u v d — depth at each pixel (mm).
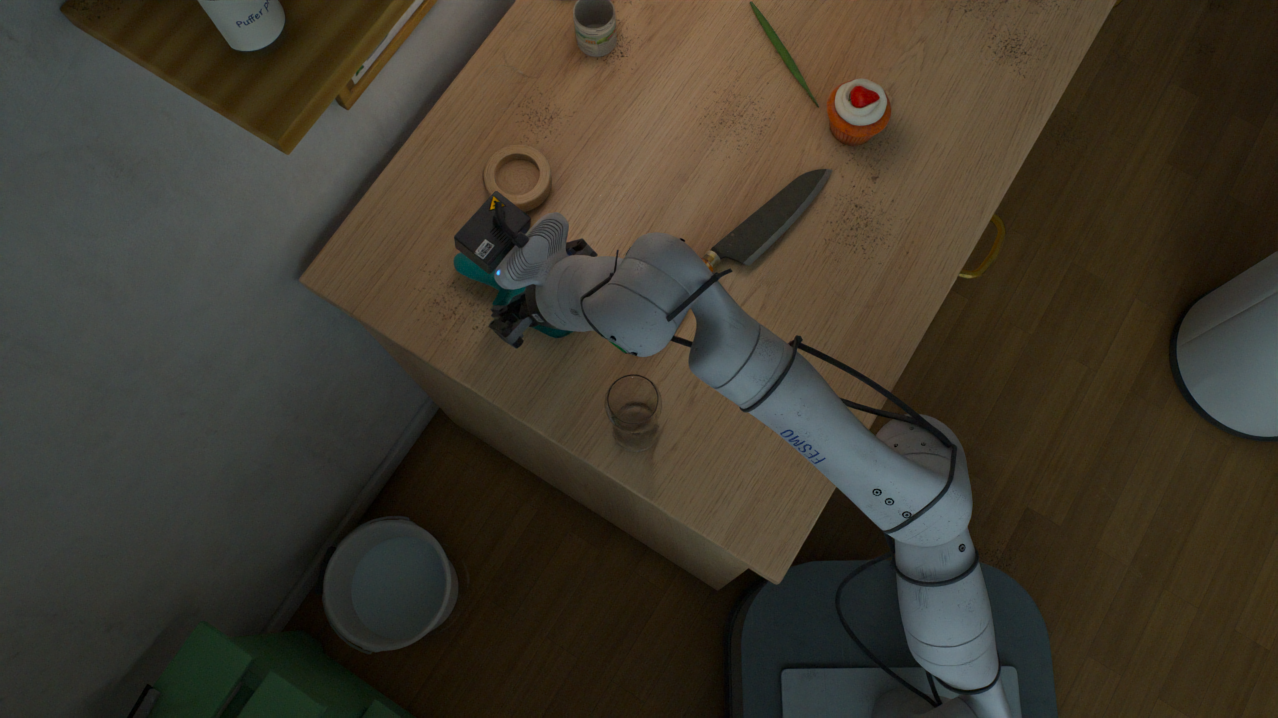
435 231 1142
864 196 1156
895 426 912
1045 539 1787
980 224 1147
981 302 1914
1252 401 1710
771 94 1193
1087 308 1912
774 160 1169
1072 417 1851
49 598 1059
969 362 1880
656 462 1067
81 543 1057
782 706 1415
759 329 827
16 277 778
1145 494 1811
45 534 992
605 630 1740
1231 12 2101
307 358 1295
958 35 1217
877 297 1121
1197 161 2001
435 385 1411
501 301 1109
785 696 1417
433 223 1144
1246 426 1793
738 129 1180
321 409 1418
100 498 1044
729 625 1718
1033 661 1442
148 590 1247
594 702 1706
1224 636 1740
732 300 817
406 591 1669
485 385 1090
